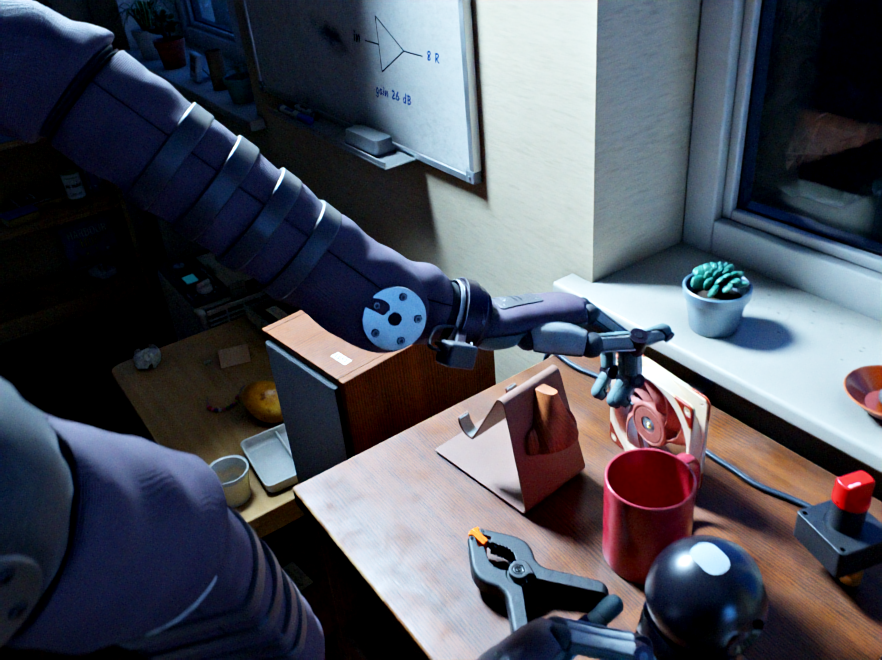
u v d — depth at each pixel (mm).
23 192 2997
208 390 1693
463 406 994
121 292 3089
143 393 1703
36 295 2934
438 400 1107
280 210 518
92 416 2493
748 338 965
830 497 818
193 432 1575
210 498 332
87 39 472
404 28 1244
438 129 1269
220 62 2107
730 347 952
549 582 746
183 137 491
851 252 988
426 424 970
